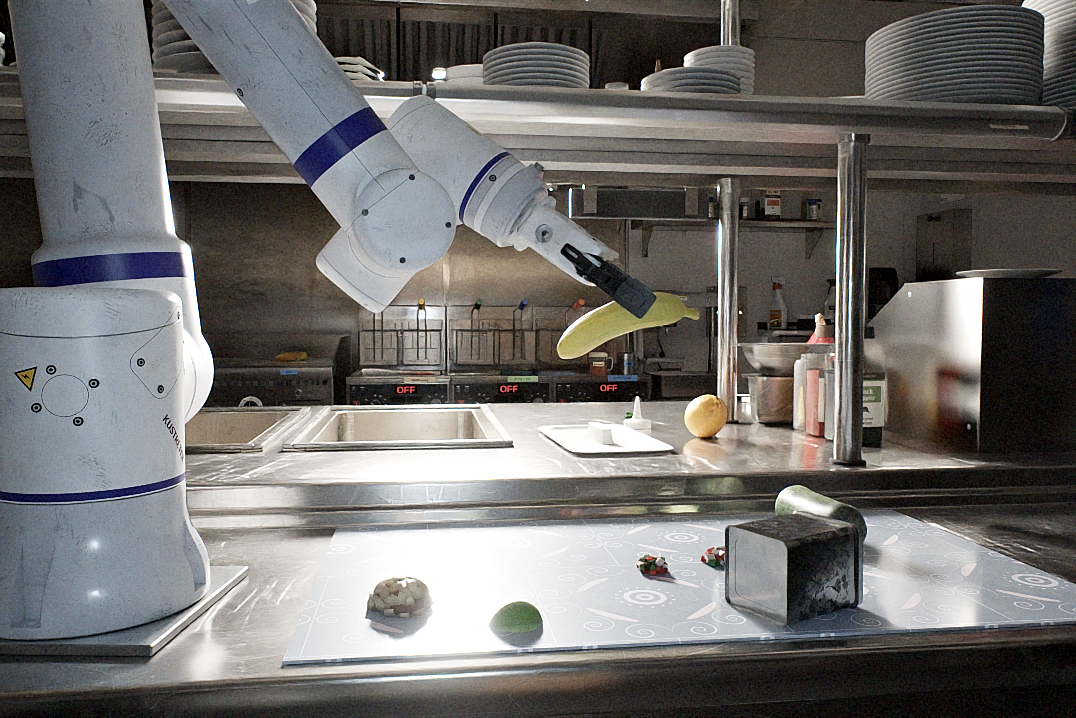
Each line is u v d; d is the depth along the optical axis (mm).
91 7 840
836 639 690
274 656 654
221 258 3945
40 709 591
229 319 3961
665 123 1148
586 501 1129
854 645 677
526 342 3740
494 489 1122
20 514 677
